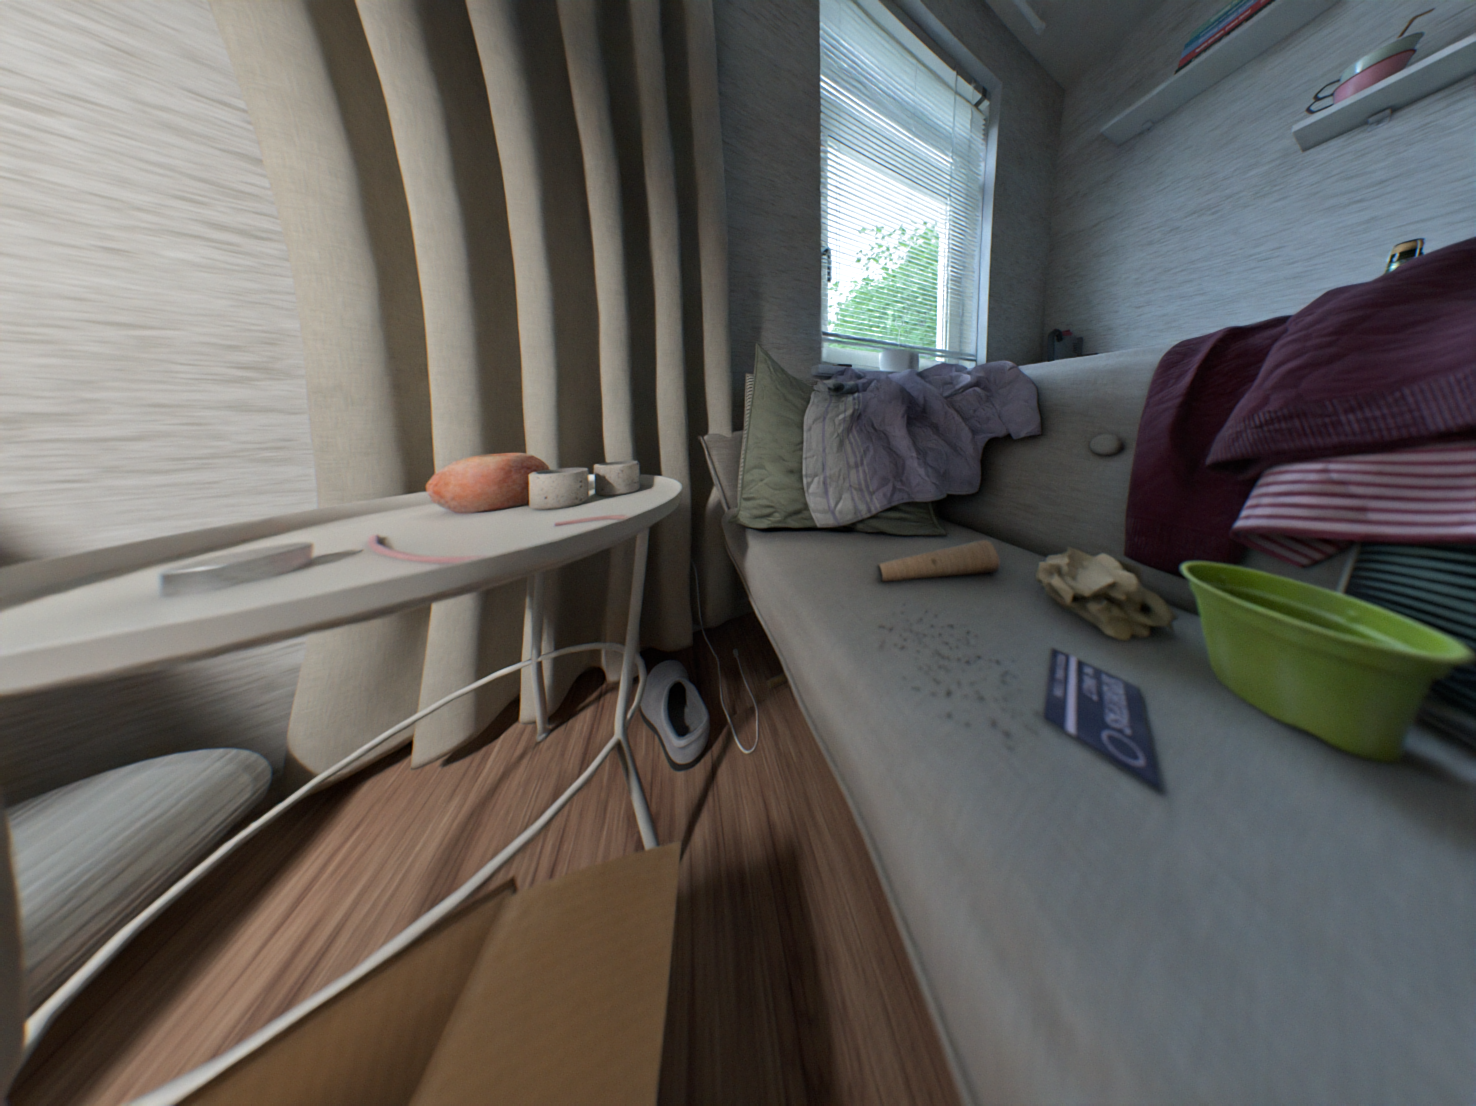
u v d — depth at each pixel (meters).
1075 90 1.785
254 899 0.547
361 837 0.582
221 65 0.604
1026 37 1.591
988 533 0.635
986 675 0.279
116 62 0.576
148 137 0.581
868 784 0.237
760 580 0.485
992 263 1.611
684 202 0.868
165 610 0.303
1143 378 0.570
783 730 0.661
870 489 0.569
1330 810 0.219
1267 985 0.161
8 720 0.568
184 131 0.590
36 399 0.555
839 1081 0.376
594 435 0.771
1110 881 0.178
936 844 0.198
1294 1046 0.152
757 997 0.409
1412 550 0.303
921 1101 0.371
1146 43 1.579
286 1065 0.282
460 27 0.676
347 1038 0.290
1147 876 0.181
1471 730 0.291
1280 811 0.213
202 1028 0.465
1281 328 0.489
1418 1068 0.154
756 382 0.710
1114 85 1.656
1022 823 0.194
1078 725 0.240
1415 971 0.172
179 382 0.586
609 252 0.692
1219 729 0.254
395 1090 0.303
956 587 0.410
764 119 0.999
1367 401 0.340
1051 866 0.181
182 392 0.587
